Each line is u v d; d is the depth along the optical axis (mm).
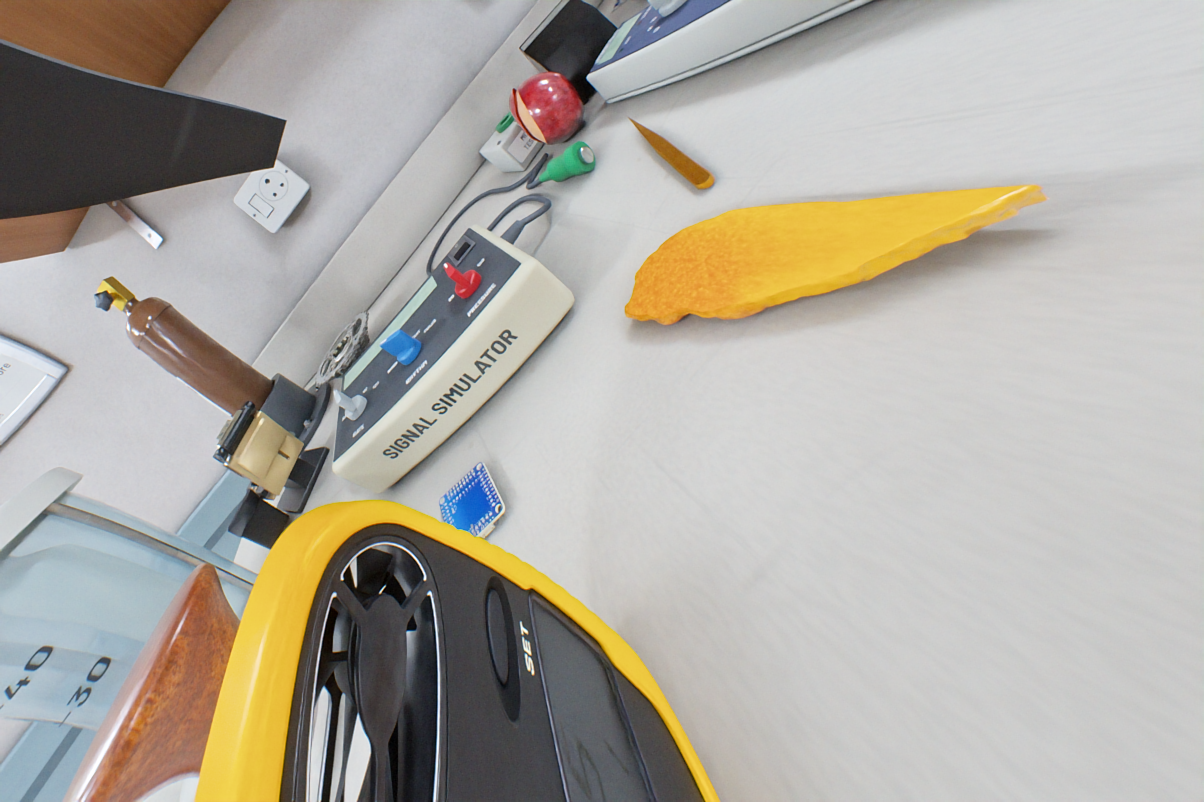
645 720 77
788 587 81
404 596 66
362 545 61
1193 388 77
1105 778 67
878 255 93
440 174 592
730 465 92
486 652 63
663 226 170
